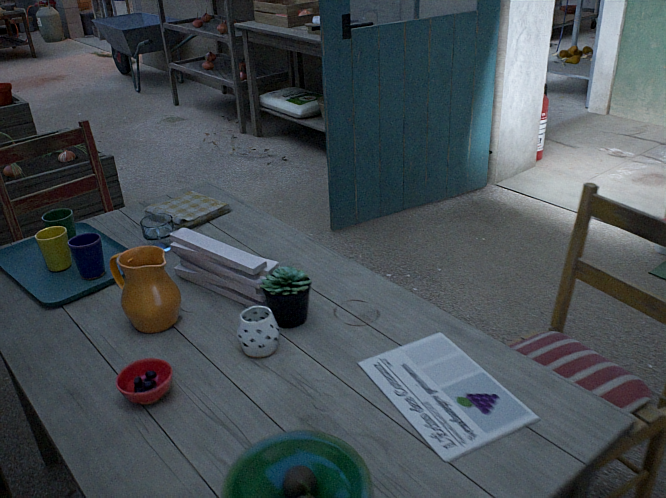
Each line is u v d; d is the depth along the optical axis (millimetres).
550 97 5376
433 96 3328
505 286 2851
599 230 3272
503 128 3690
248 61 4540
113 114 5549
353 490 946
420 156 3450
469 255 3107
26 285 1583
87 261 1557
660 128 4572
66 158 3352
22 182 3113
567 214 3448
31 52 7861
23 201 2244
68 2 8783
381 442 1076
